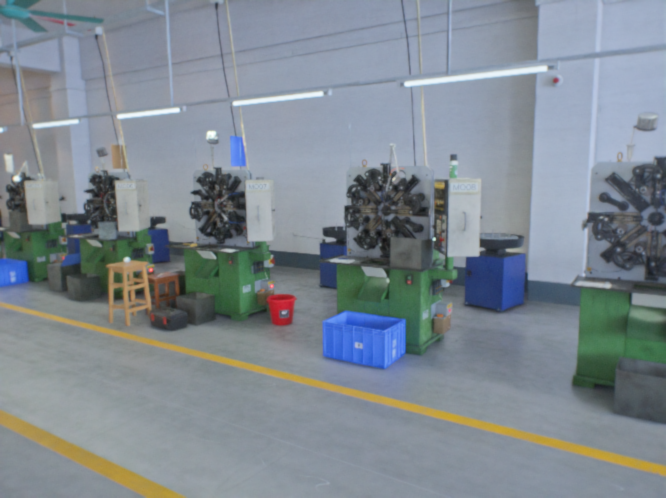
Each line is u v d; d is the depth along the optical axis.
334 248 7.022
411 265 4.240
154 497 2.558
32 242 7.800
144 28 9.973
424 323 4.546
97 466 2.838
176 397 3.709
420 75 4.126
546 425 3.232
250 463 2.848
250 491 2.596
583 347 3.782
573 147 5.885
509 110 6.607
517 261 5.973
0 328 5.468
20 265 7.766
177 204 10.203
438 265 4.423
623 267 3.636
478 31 6.690
